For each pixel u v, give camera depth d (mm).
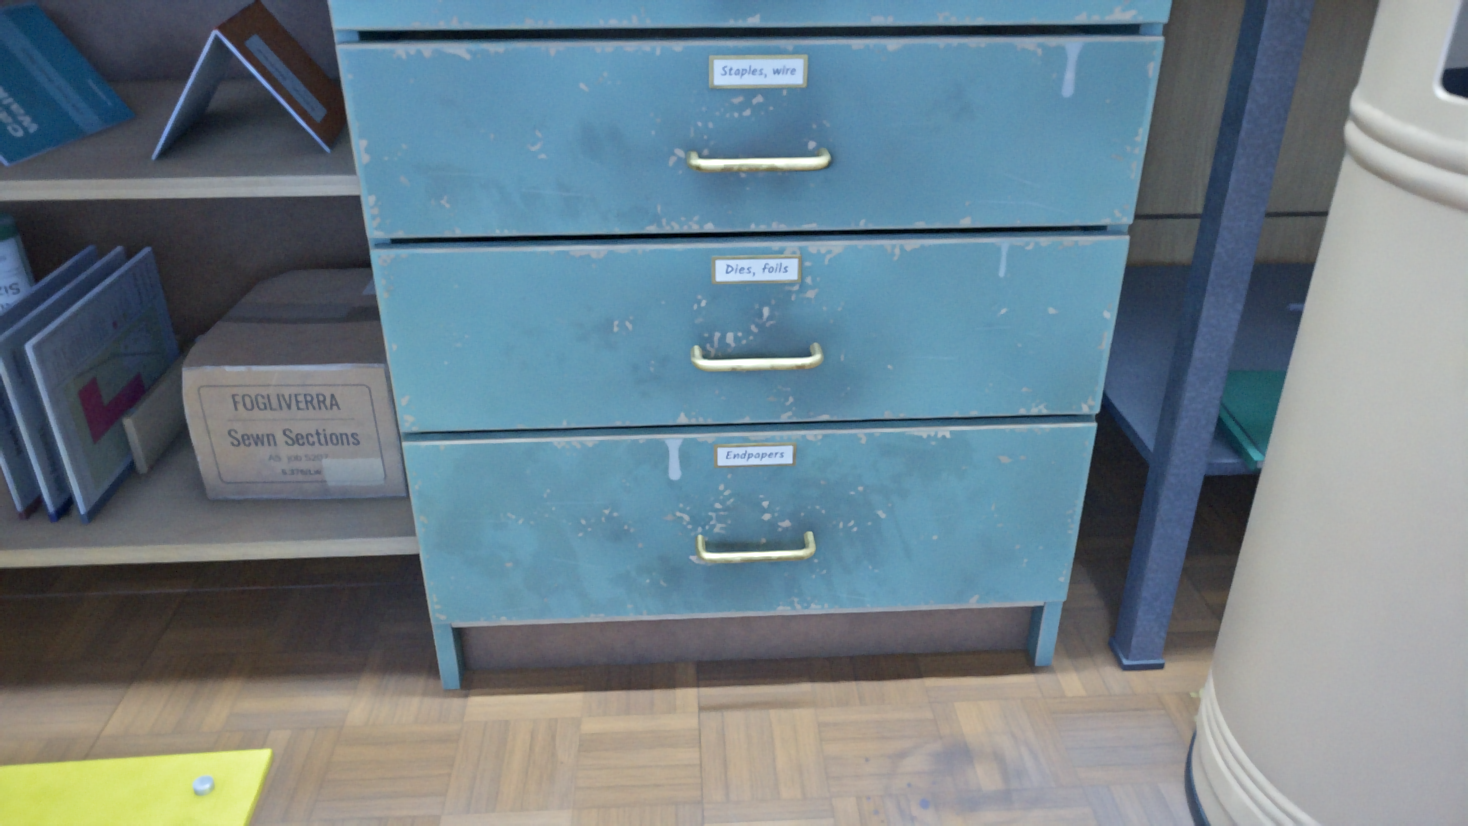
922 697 1196
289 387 1177
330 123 1182
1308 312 851
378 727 1155
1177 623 1307
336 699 1192
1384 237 736
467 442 1039
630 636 1223
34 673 1229
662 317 990
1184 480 1119
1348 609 808
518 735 1145
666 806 1062
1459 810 790
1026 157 940
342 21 857
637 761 1113
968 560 1139
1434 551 741
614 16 867
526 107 896
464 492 1064
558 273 965
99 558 1169
